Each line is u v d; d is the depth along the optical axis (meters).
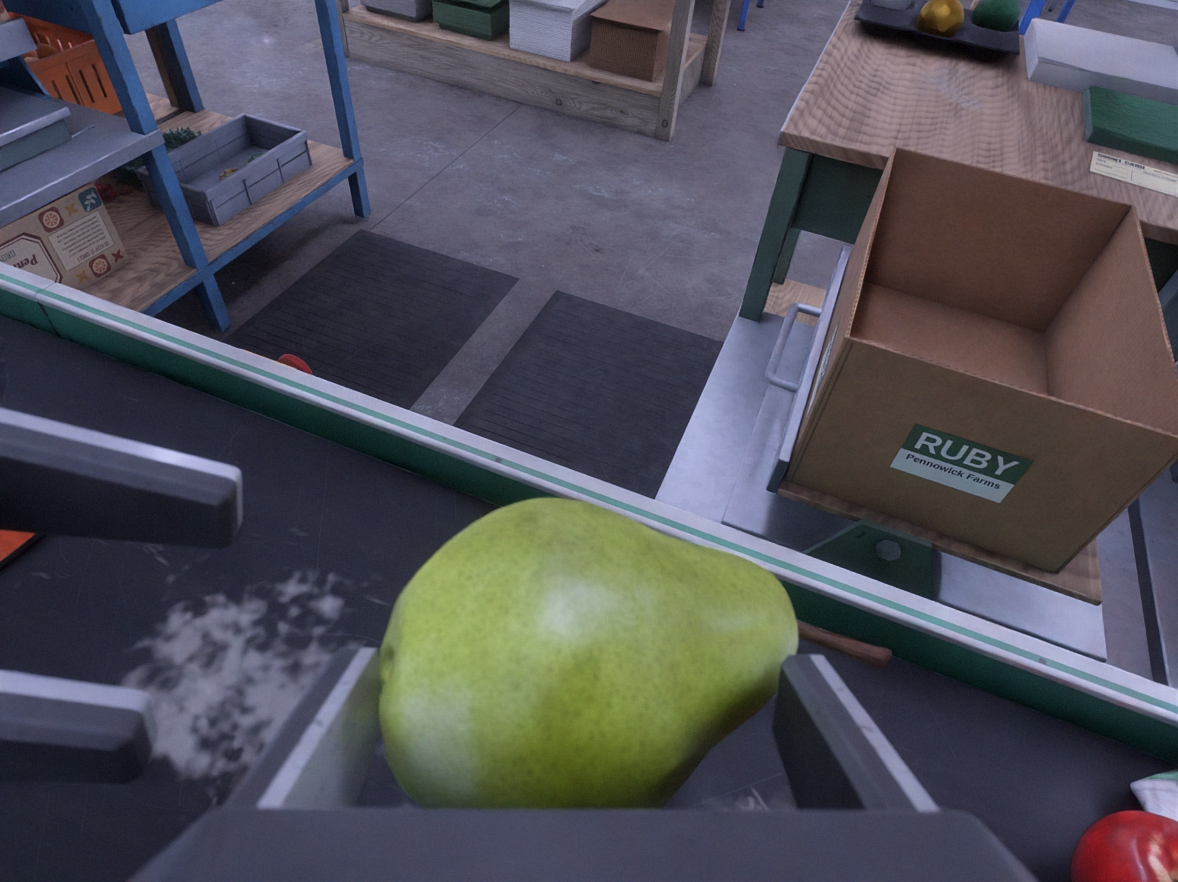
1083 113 1.142
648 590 0.133
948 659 0.538
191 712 0.469
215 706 0.473
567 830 0.082
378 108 2.842
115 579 0.528
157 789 0.437
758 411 1.088
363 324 1.951
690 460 1.009
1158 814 0.421
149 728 0.122
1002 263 0.944
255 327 1.906
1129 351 0.727
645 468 1.690
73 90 2.095
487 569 0.132
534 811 0.084
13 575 0.523
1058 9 4.591
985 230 0.924
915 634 0.532
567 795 0.121
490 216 2.380
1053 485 0.652
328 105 2.823
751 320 1.239
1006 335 0.974
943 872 0.078
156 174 1.556
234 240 1.819
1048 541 0.697
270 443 0.626
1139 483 0.618
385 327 1.950
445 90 3.006
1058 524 0.679
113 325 0.661
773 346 1.196
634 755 0.123
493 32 2.915
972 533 0.727
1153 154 1.042
